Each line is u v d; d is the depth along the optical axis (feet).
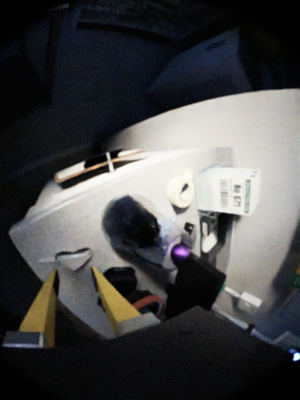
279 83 4.458
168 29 2.621
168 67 3.406
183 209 0.989
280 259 0.917
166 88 2.982
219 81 2.096
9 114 1.640
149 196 0.798
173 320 0.180
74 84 2.543
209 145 1.167
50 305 0.245
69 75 2.389
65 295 0.611
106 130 3.342
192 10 1.807
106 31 2.336
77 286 0.646
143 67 3.373
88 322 0.721
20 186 2.452
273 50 1.994
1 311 1.977
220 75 1.952
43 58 1.842
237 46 1.401
